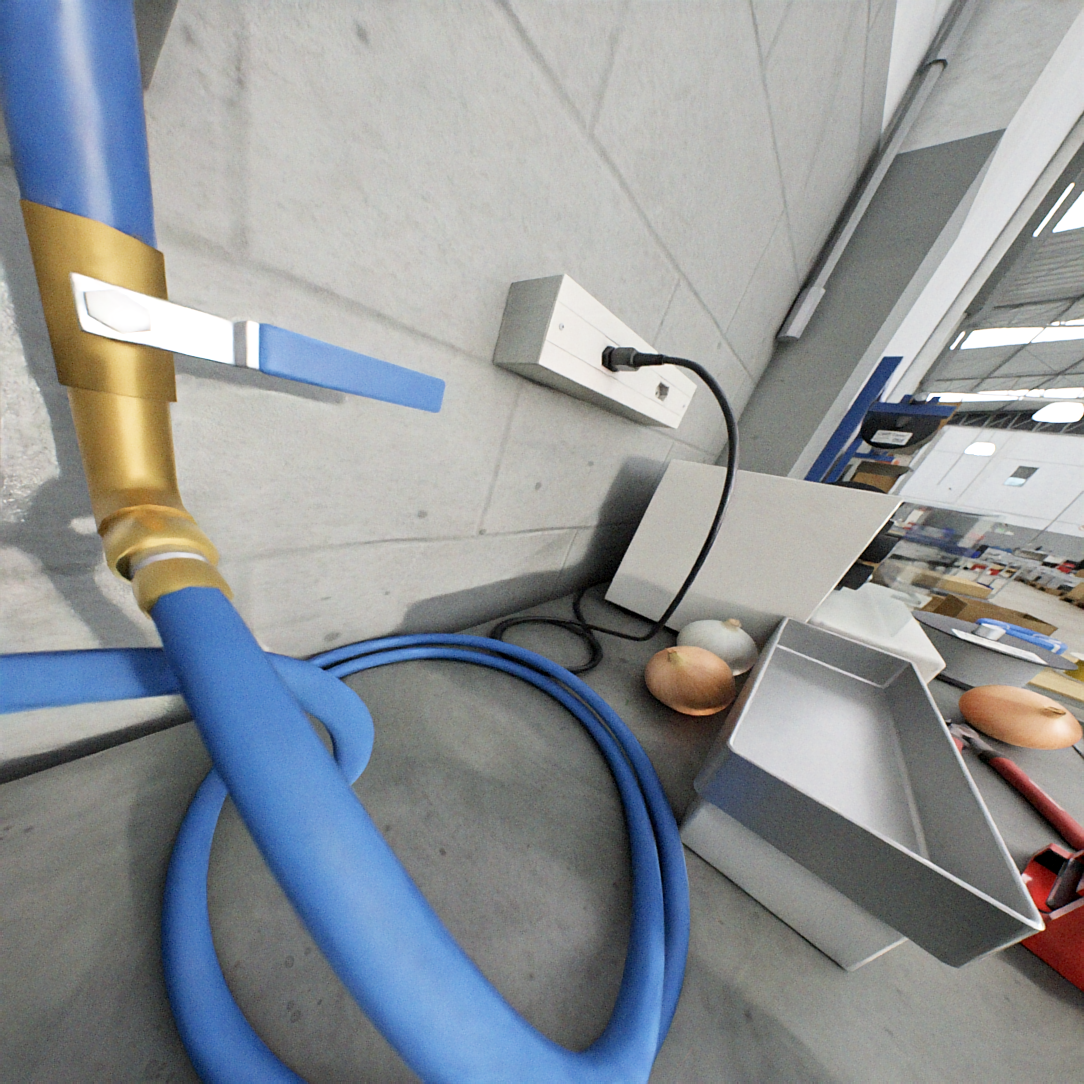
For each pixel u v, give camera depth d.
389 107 0.177
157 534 0.103
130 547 0.099
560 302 0.248
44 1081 0.114
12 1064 0.115
